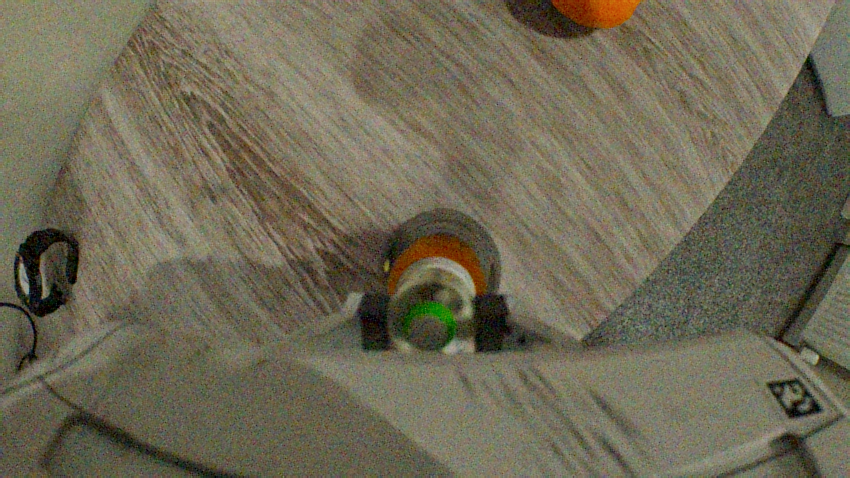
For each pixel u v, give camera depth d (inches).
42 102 7.19
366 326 4.35
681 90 7.12
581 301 8.13
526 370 2.64
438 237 5.88
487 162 7.95
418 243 5.51
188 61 8.34
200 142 8.61
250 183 8.59
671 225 7.63
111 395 2.04
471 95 7.78
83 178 9.32
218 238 8.90
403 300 3.98
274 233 8.69
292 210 8.57
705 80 6.96
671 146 7.37
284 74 8.14
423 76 7.83
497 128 7.83
